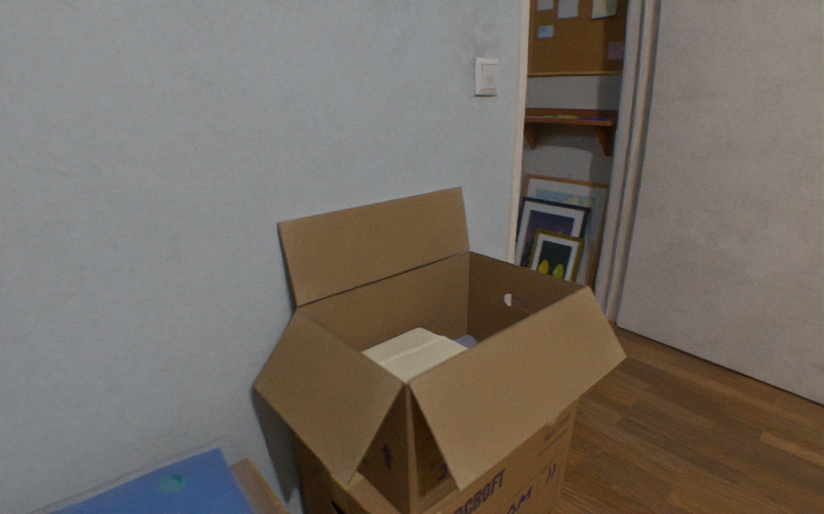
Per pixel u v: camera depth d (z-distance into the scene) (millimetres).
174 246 680
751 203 1470
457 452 579
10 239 527
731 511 1073
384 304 950
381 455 698
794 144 1312
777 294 1472
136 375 692
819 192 1289
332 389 663
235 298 775
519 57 1088
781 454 1238
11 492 592
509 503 910
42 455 617
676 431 1380
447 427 586
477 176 1117
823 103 1206
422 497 688
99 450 678
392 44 841
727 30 1368
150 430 731
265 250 788
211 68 641
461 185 1087
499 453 611
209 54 633
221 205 713
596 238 2190
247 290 786
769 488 1124
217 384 796
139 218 634
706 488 1155
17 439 586
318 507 903
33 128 511
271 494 742
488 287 1074
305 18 713
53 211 554
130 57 564
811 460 1195
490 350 674
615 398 1558
